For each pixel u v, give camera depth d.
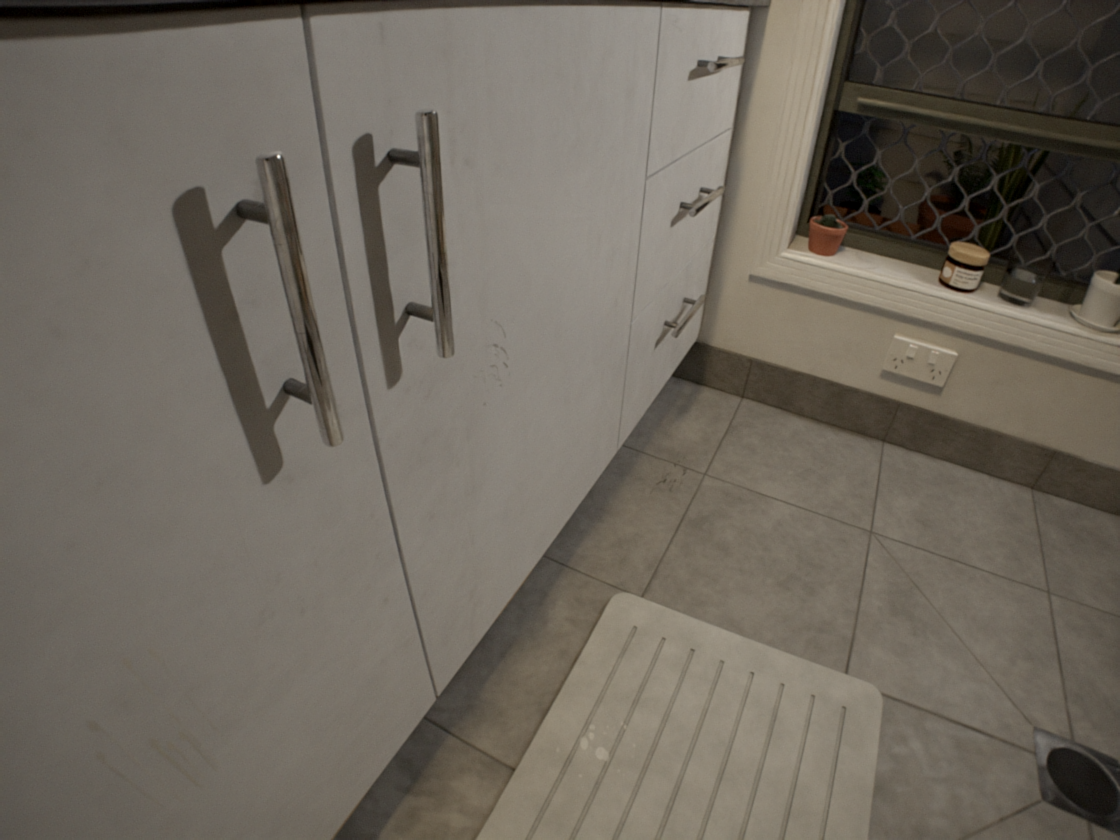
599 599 0.849
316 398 0.285
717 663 0.759
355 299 0.328
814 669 0.749
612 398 0.819
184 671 0.286
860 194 1.089
